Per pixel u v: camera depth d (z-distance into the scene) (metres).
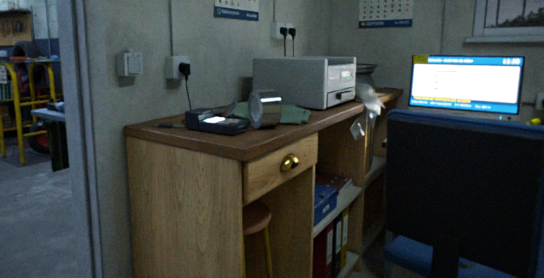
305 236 1.402
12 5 4.906
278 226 1.469
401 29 2.258
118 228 1.242
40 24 4.772
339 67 1.561
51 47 4.686
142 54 1.259
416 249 1.304
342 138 1.902
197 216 1.068
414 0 2.195
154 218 1.186
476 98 1.818
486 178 0.996
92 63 1.101
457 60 1.855
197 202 1.061
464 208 1.052
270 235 1.498
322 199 1.512
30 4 4.854
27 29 4.934
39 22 4.780
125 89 1.215
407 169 1.150
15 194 2.997
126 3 1.189
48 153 4.148
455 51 2.108
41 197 2.935
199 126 1.116
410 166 1.141
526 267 0.970
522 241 0.965
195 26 1.456
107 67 1.153
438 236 1.103
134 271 1.291
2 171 3.559
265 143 1.002
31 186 3.170
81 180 1.180
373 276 1.914
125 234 1.268
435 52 2.167
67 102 1.190
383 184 2.413
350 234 1.947
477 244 1.046
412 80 1.982
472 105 1.830
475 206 1.030
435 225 1.122
